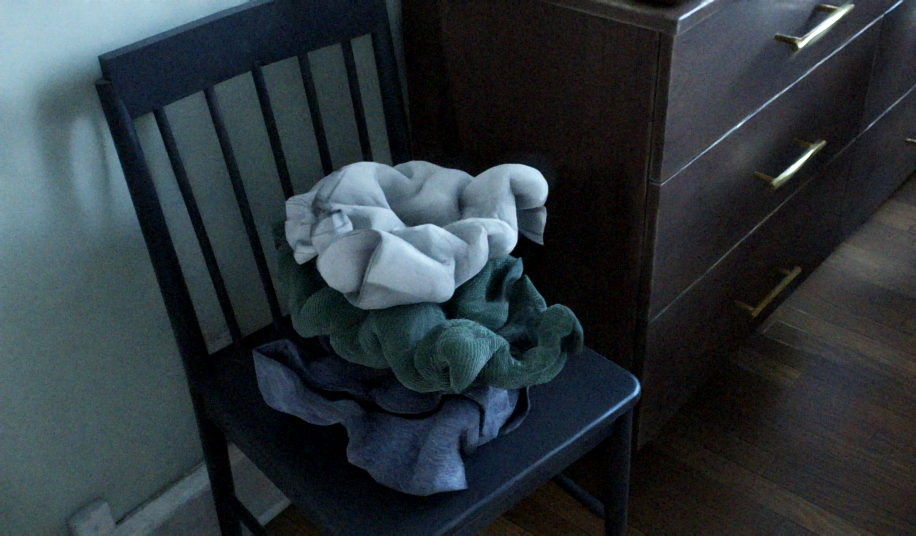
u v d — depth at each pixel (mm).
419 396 1157
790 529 1647
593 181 1401
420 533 1099
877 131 1950
